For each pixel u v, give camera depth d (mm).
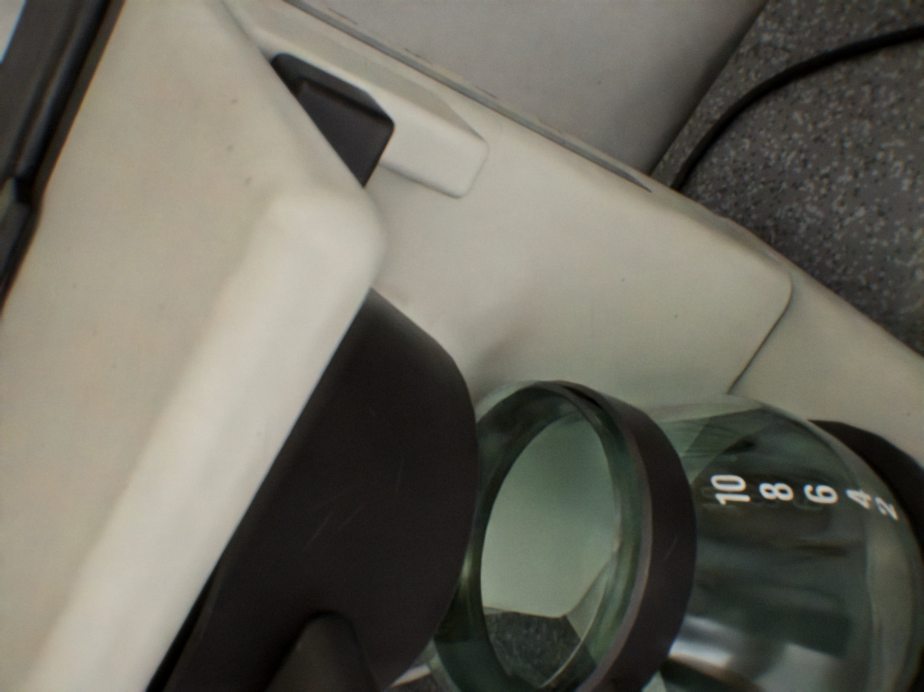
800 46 489
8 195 252
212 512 153
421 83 301
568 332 361
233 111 163
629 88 548
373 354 207
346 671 168
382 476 199
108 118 226
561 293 351
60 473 181
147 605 158
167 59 200
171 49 199
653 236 354
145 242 178
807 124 472
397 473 203
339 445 190
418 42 491
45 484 186
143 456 151
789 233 463
